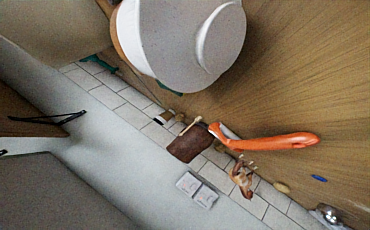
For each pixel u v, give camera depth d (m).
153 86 0.391
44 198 0.287
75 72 0.578
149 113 0.566
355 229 0.352
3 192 0.247
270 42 0.097
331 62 0.085
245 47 0.112
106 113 0.533
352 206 0.245
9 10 0.144
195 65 0.088
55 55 0.199
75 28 0.192
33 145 0.431
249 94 0.160
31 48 0.171
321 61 0.088
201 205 0.434
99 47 0.247
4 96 0.405
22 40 0.161
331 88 0.098
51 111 0.491
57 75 0.563
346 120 0.112
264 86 0.135
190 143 0.329
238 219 0.463
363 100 0.092
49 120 0.459
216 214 0.455
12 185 0.268
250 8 0.087
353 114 0.104
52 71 0.566
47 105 0.498
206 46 0.064
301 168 0.243
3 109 0.343
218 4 0.068
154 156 0.498
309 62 0.093
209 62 0.075
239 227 0.452
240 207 0.482
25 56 0.571
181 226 0.419
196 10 0.062
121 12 0.078
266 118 0.179
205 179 0.496
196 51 0.071
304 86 0.109
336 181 0.205
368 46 0.070
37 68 0.557
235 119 0.240
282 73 0.112
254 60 0.118
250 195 0.400
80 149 0.455
